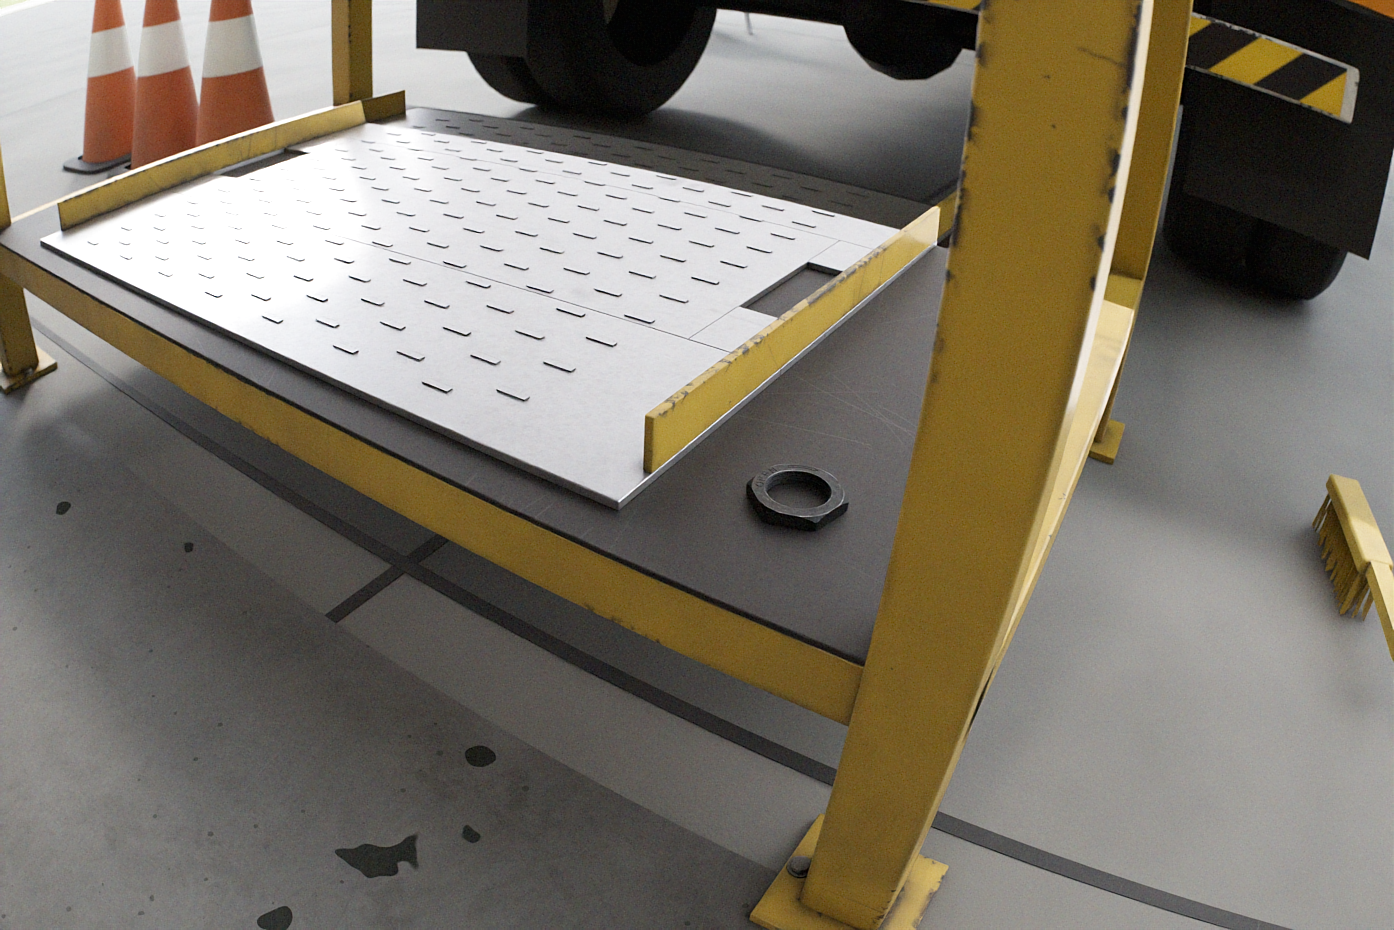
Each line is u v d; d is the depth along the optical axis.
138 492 0.790
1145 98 0.774
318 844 0.500
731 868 0.518
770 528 0.474
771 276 0.747
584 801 0.556
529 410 0.549
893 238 0.747
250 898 0.455
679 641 0.452
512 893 0.491
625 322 0.658
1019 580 0.346
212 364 0.600
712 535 0.467
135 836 0.473
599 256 0.765
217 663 0.620
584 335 0.637
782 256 0.788
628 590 0.455
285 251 0.762
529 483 0.496
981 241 0.283
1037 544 0.478
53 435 0.862
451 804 0.543
